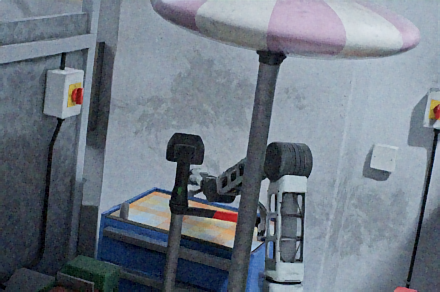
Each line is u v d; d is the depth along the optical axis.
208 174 3.154
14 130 2.598
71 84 2.691
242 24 1.826
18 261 2.762
